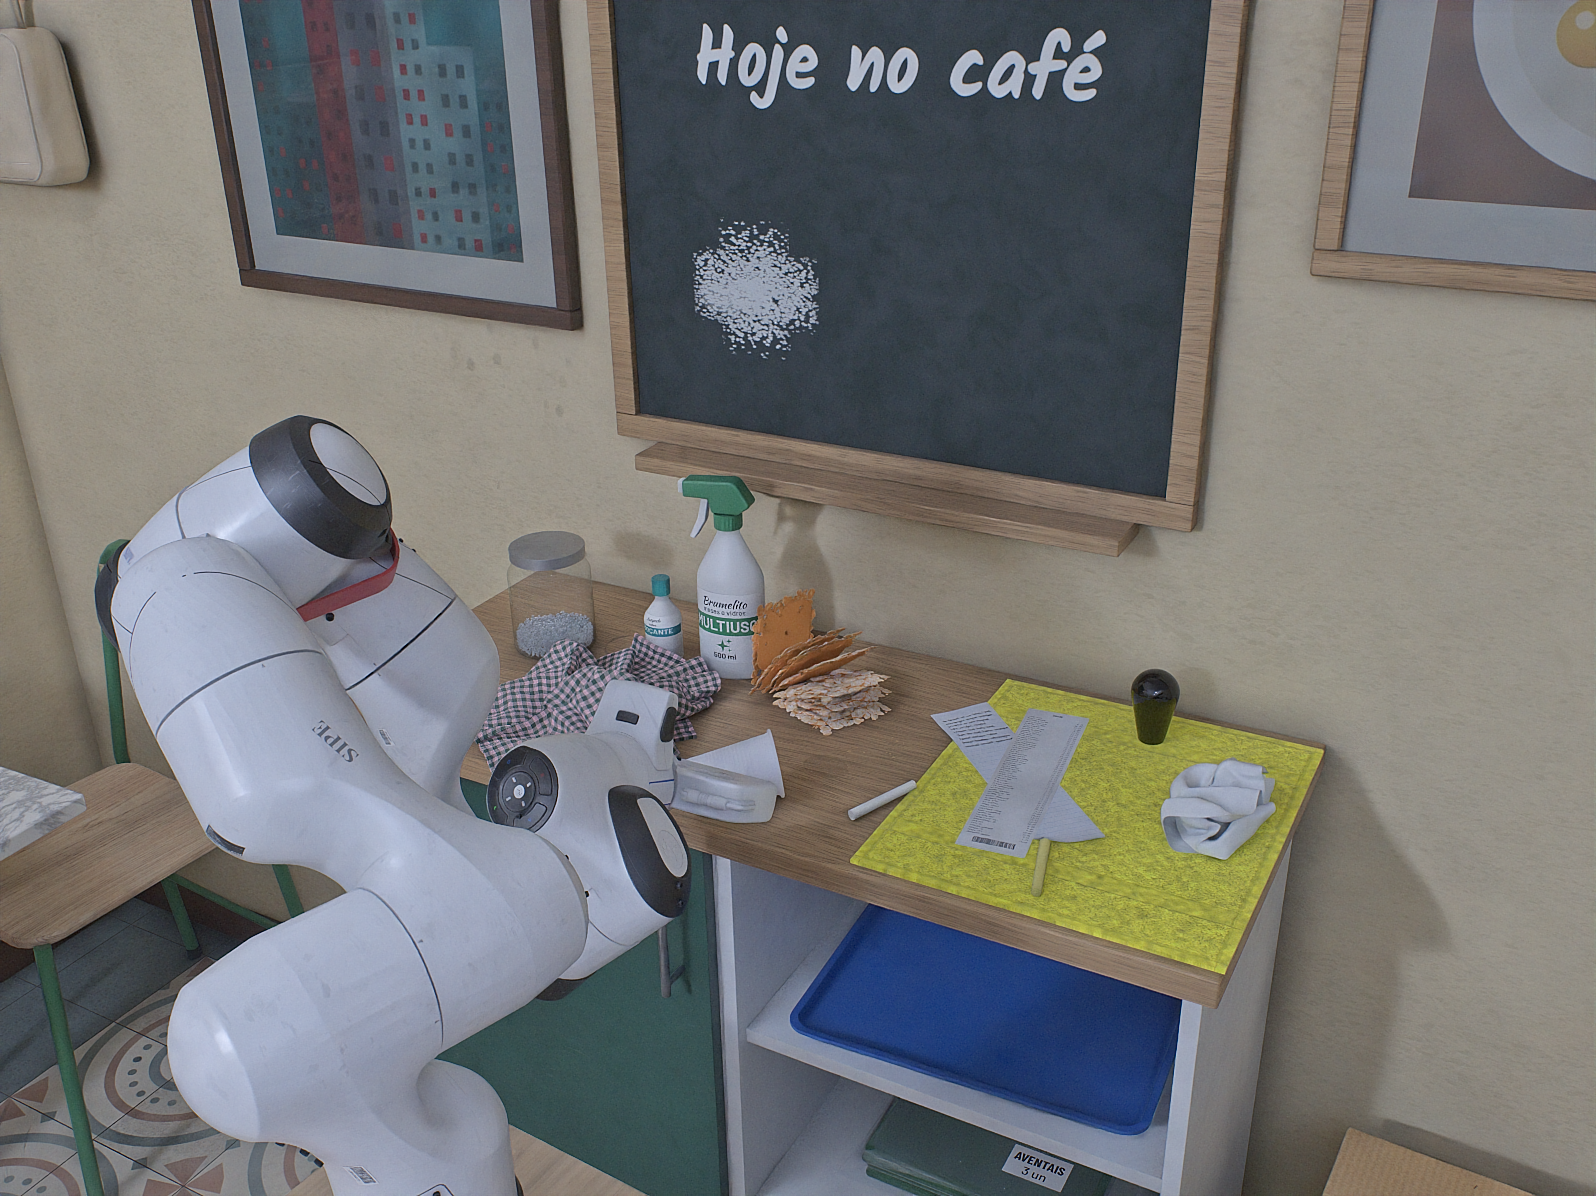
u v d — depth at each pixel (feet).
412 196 6.246
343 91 6.209
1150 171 4.758
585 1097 5.805
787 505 5.980
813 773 5.133
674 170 5.590
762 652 5.614
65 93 6.878
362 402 6.905
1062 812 4.862
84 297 7.568
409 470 6.927
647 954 5.312
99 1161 7.528
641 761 4.147
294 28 6.206
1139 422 5.093
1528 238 4.324
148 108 6.845
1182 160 4.698
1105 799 4.931
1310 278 4.693
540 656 5.962
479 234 6.153
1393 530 4.867
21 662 8.544
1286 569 5.090
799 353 5.632
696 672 5.696
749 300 5.649
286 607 3.068
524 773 3.816
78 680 8.900
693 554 6.308
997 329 5.213
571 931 3.016
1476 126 4.278
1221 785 4.781
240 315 7.074
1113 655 5.534
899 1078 5.144
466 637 3.686
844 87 5.143
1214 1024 4.610
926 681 5.718
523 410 6.455
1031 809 4.878
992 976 5.604
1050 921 4.367
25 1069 8.134
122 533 8.171
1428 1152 5.698
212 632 2.927
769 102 5.298
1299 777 5.032
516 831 3.076
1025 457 5.348
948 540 5.685
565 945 3.009
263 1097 2.614
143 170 7.015
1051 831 4.765
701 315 5.778
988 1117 4.978
